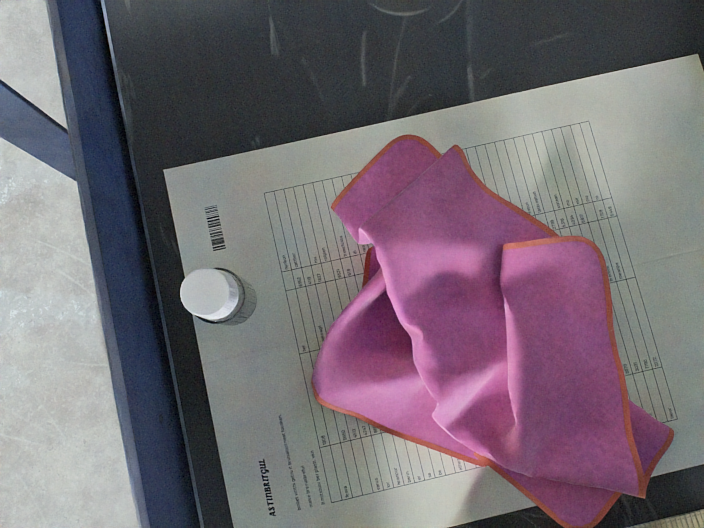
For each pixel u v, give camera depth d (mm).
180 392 419
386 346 419
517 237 432
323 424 415
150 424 378
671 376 421
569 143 444
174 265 431
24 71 1315
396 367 405
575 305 422
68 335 1235
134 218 443
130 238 423
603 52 455
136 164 441
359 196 435
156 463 372
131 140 444
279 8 459
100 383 1222
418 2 460
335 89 450
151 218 436
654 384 420
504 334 416
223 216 435
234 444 413
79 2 430
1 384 1221
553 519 408
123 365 355
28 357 1228
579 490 408
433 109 448
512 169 441
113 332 355
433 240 403
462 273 416
